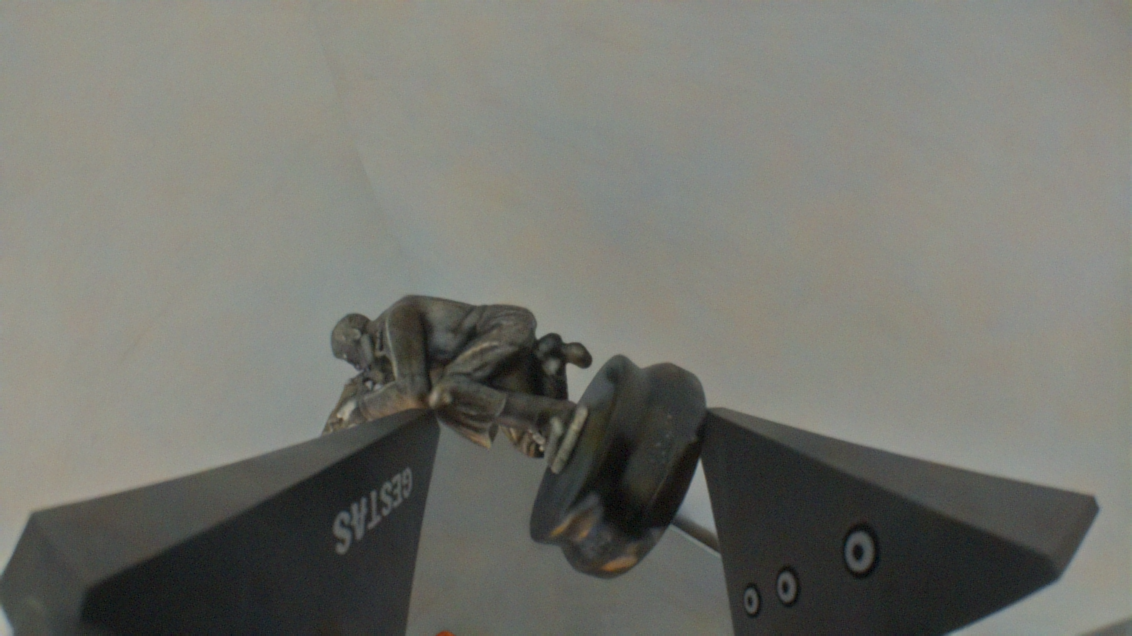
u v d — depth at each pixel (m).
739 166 0.101
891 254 0.081
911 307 0.084
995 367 0.064
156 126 0.134
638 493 0.082
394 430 0.074
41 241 0.076
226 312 0.244
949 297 0.071
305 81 0.213
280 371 0.314
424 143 0.207
